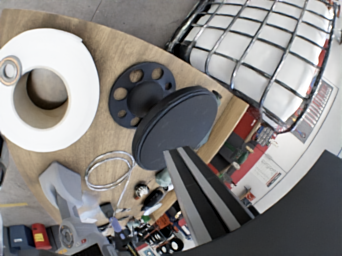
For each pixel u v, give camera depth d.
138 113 0.226
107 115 0.208
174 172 0.053
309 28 0.340
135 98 0.205
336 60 0.978
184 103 0.130
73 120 0.119
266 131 2.154
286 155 1.904
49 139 0.102
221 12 0.695
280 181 1.939
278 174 1.971
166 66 0.229
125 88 0.195
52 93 0.111
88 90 0.115
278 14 0.440
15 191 0.429
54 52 0.062
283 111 0.545
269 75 0.520
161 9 0.717
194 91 0.134
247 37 0.594
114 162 0.292
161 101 0.123
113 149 0.266
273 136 2.093
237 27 0.627
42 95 0.099
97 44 0.122
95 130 0.206
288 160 1.869
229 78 0.718
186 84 0.298
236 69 0.618
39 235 0.621
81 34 0.097
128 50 0.161
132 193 0.468
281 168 1.936
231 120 0.527
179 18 0.867
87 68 0.100
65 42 0.065
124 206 0.502
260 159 2.242
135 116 0.248
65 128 0.115
